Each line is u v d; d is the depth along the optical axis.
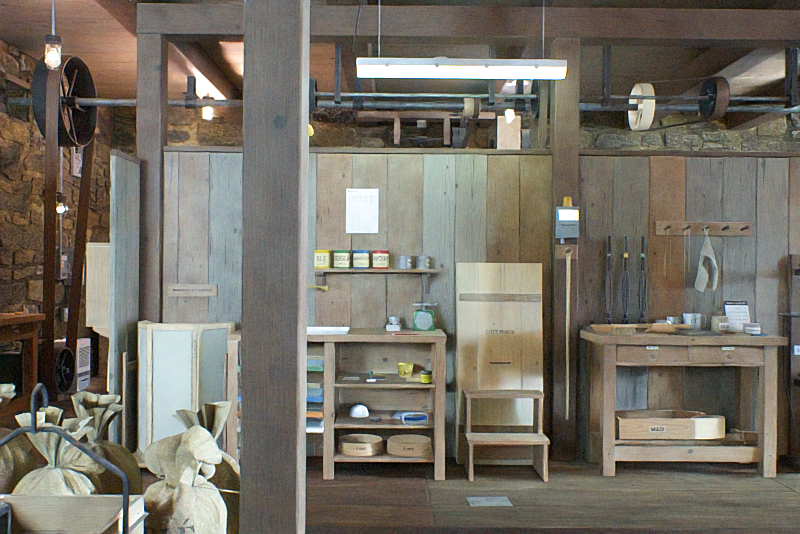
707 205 4.861
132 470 2.929
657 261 4.860
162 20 4.770
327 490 4.123
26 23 5.959
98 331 4.395
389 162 4.850
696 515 3.755
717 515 3.757
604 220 4.857
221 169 4.843
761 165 4.862
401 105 6.608
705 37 4.788
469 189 4.852
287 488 1.978
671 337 4.408
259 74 1.977
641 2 5.382
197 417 2.846
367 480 4.327
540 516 3.719
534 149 4.850
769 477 4.472
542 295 4.856
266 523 1.978
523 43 4.913
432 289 4.852
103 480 2.842
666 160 4.859
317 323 4.848
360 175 4.848
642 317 4.800
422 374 4.375
